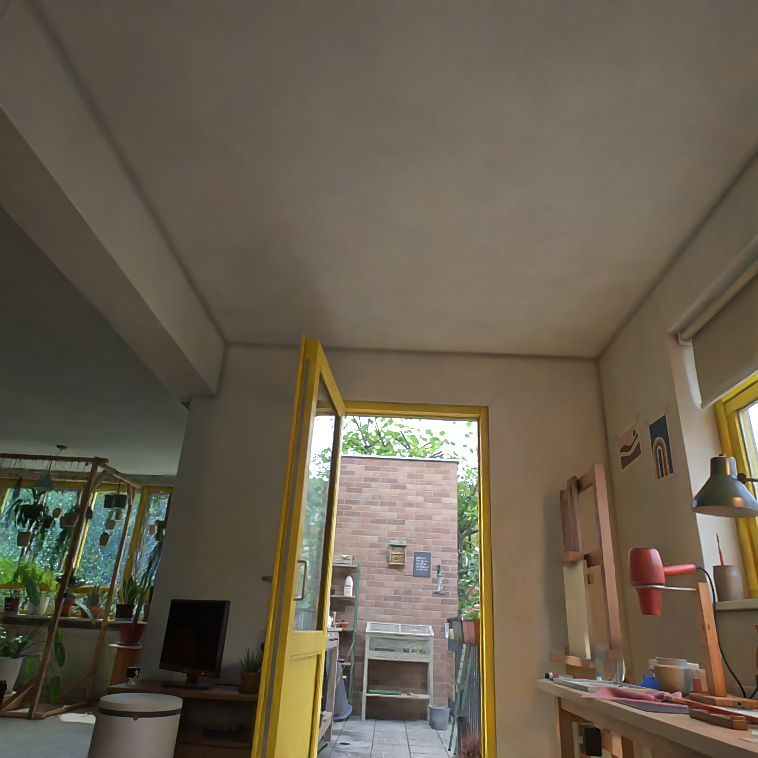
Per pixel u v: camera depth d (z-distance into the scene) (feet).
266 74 5.941
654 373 8.879
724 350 7.477
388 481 24.326
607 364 10.908
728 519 7.456
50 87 5.708
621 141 6.480
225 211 7.971
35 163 5.656
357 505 23.952
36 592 19.200
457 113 6.255
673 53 5.484
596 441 10.795
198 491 10.564
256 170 7.213
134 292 7.820
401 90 6.027
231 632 9.597
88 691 19.609
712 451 7.822
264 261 9.025
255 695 8.120
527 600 9.705
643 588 5.320
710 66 5.586
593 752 7.583
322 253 8.746
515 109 6.166
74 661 20.524
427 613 22.222
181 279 9.285
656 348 8.847
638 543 9.194
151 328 8.774
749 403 7.387
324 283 9.510
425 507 23.852
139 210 7.722
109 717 6.839
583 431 10.878
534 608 9.652
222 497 10.511
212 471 10.711
